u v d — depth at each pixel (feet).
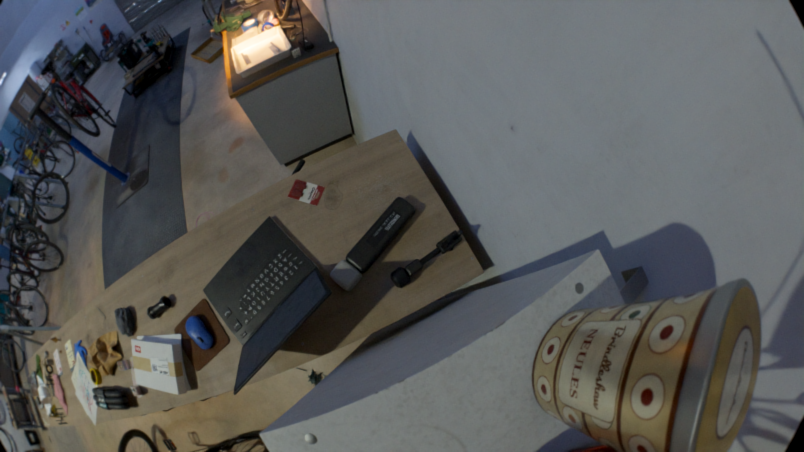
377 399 0.636
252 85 3.823
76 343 1.753
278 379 4.748
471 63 1.417
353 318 2.137
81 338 1.799
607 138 0.841
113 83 8.739
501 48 1.131
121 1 7.835
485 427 0.601
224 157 6.494
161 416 4.076
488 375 0.655
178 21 10.278
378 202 2.472
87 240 5.602
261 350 1.581
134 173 6.387
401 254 2.317
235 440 3.756
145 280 2.169
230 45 4.264
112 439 3.307
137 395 1.608
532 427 0.591
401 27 1.895
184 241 2.329
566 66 0.851
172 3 11.432
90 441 2.875
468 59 1.419
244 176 6.283
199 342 1.902
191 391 1.824
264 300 2.109
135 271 2.195
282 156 5.930
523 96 1.187
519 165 1.501
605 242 1.070
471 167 2.076
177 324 2.043
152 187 6.225
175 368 1.737
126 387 1.709
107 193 6.203
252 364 1.495
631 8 0.443
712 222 0.478
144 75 7.766
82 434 2.849
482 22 1.130
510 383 0.644
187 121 7.042
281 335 1.548
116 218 5.884
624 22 0.503
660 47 0.434
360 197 2.488
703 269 0.546
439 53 1.653
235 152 6.538
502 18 0.998
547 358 0.593
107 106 7.998
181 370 1.810
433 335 1.149
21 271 3.061
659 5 0.343
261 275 2.180
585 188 1.079
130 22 9.945
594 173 0.989
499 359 0.669
